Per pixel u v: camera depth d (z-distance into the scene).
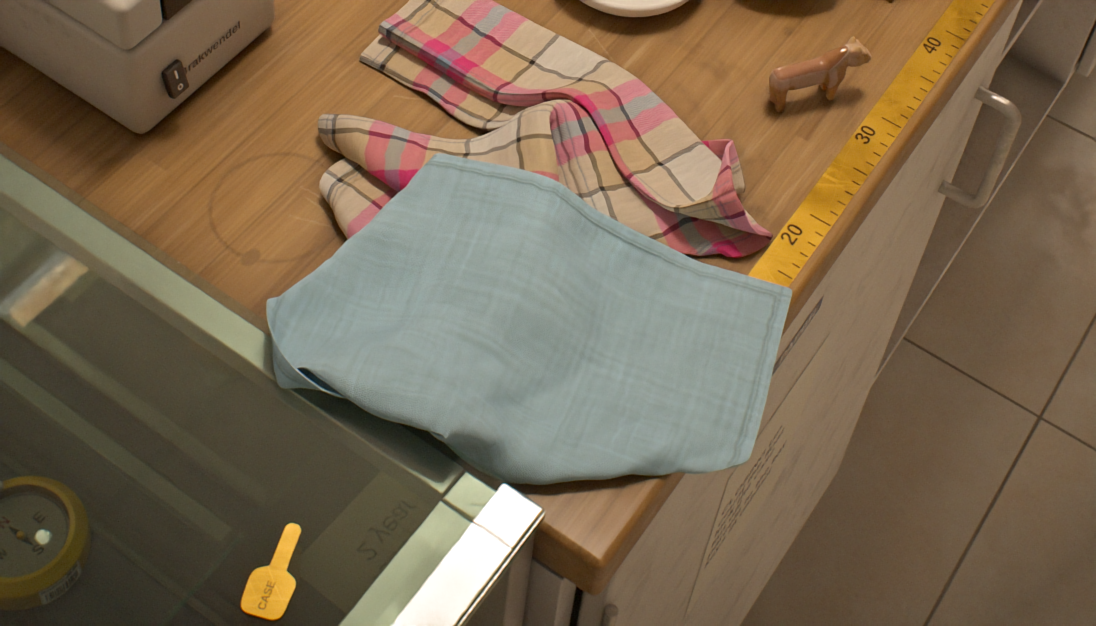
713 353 0.991
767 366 0.990
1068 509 1.959
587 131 1.051
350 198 1.029
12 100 1.082
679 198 1.044
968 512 1.946
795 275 1.035
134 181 1.046
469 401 0.907
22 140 1.061
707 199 1.019
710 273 1.030
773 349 0.998
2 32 1.085
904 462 1.984
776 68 1.106
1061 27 2.199
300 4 1.158
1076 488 1.978
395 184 1.033
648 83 1.133
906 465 1.981
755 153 1.099
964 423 2.025
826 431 1.543
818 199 1.077
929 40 1.180
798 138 1.110
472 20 1.142
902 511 1.941
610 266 1.019
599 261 1.018
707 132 1.108
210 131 1.077
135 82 1.025
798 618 1.844
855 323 1.349
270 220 1.034
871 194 1.088
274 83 1.108
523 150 1.036
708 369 0.983
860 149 1.108
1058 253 2.210
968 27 1.191
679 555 1.123
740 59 1.154
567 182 1.042
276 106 1.095
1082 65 2.247
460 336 0.955
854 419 1.717
